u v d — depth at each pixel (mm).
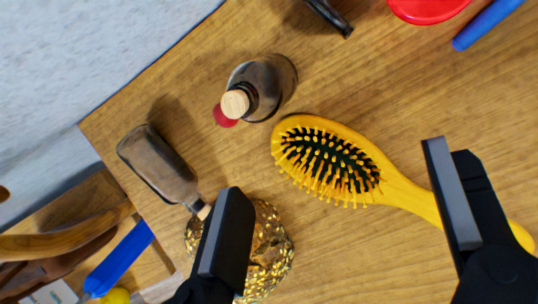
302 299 345
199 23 284
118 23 198
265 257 299
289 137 273
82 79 248
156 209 358
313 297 340
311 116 266
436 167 98
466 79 238
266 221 303
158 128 322
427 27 233
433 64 239
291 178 301
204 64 286
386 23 239
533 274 72
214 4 264
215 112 275
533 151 242
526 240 254
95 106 336
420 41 237
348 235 305
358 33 245
